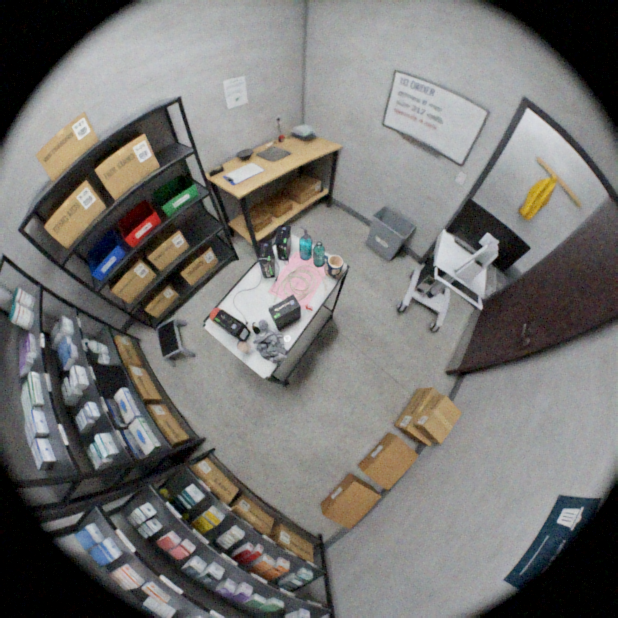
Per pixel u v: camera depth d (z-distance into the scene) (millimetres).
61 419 491
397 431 1551
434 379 1746
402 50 664
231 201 2017
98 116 442
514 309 1208
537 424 555
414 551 521
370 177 1920
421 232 1971
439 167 1321
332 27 694
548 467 314
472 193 1250
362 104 1296
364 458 1448
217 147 1408
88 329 1285
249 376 1713
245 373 1721
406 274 2210
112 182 697
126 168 719
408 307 2045
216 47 613
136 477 752
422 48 566
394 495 1150
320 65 1120
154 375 1521
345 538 1004
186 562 359
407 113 1119
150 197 1240
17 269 330
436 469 1050
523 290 1187
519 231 1968
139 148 702
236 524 777
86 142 400
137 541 320
